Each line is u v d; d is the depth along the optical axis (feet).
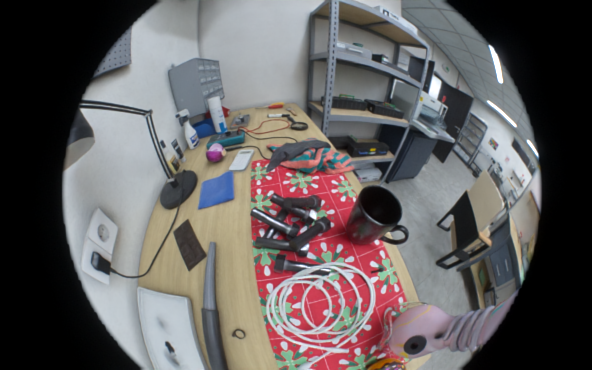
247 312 0.551
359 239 0.730
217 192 1.117
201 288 0.597
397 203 0.650
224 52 1.702
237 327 0.473
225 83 2.339
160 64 0.587
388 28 1.144
